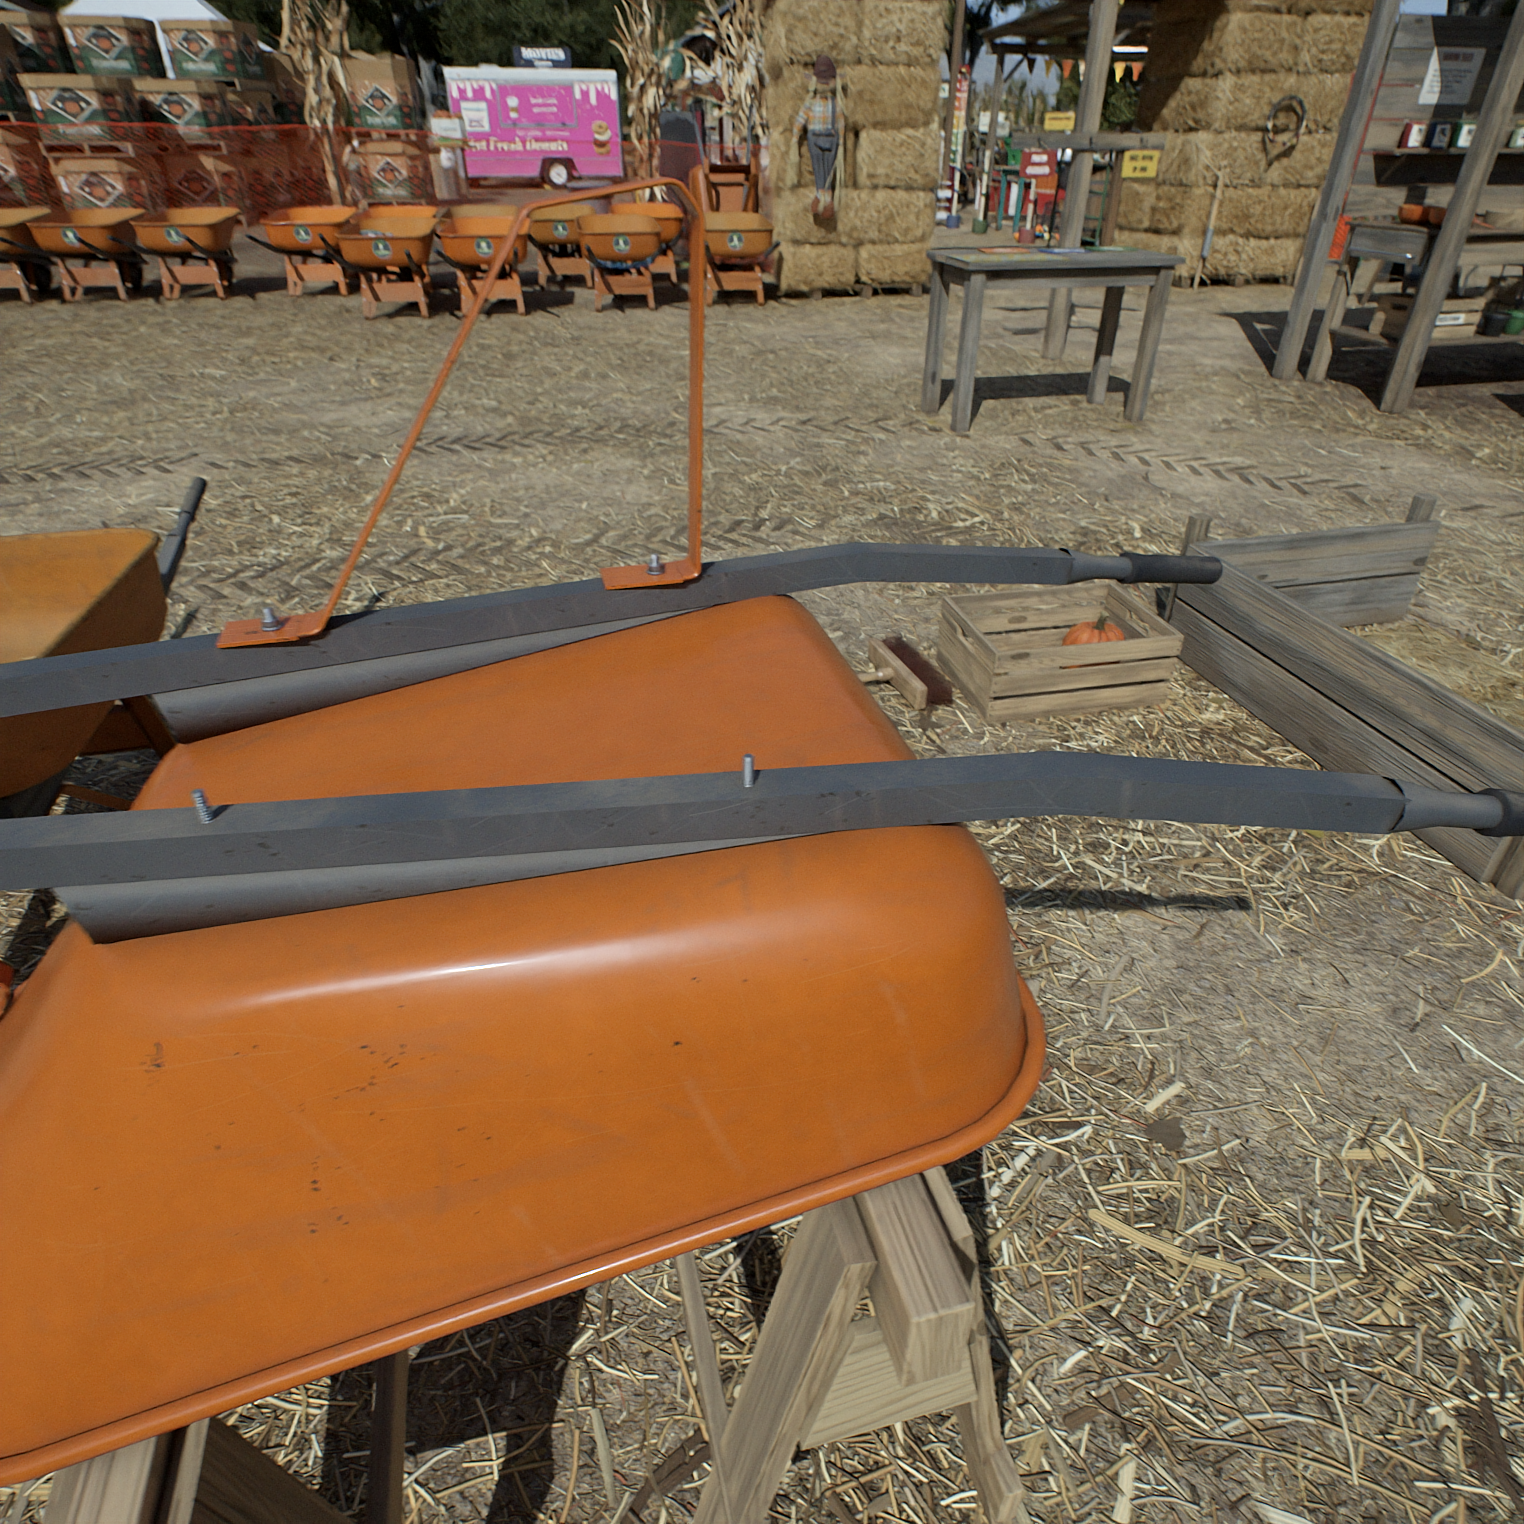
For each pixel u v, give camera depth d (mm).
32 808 1665
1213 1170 1428
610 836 643
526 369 6029
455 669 907
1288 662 2383
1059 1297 1272
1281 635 2393
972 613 3046
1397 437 4830
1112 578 1158
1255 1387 1183
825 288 8453
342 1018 603
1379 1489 1096
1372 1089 1549
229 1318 649
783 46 7390
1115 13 5378
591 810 630
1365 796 709
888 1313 675
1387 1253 1324
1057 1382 1186
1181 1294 1276
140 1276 634
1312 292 5669
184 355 6368
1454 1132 1484
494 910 634
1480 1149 1460
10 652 1978
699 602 964
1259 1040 1631
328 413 5106
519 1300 667
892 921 625
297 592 3160
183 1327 645
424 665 894
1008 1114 706
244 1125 614
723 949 616
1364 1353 1216
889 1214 682
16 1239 639
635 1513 1072
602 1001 612
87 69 13762
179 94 13166
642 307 8061
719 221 8479
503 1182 646
